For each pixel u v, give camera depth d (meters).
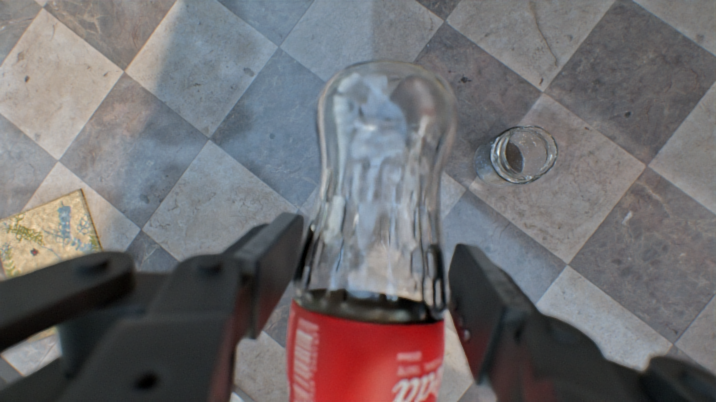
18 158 0.454
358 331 0.072
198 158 0.436
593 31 0.404
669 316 0.392
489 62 0.412
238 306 0.058
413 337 0.075
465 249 0.088
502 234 0.407
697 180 0.393
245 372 0.427
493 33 0.412
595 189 0.401
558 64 0.406
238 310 0.059
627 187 0.398
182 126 0.438
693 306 0.391
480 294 0.071
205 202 0.434
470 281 0.079
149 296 0.053
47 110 0.452
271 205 0.428
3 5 0.459
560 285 0.401
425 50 0.418
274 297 0.079
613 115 0.401
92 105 0.448
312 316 0.078
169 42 0.442
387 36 0.421
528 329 0.052
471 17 0.414
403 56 0.419
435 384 0.080
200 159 0.436
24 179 0.453
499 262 0.407
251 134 0.432
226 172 0.433
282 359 0.424
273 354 0.424
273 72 0.431
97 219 0.444
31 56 0.455
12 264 0.448
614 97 0.401
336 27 0.426
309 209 0.424
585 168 0.402
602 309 0.398
